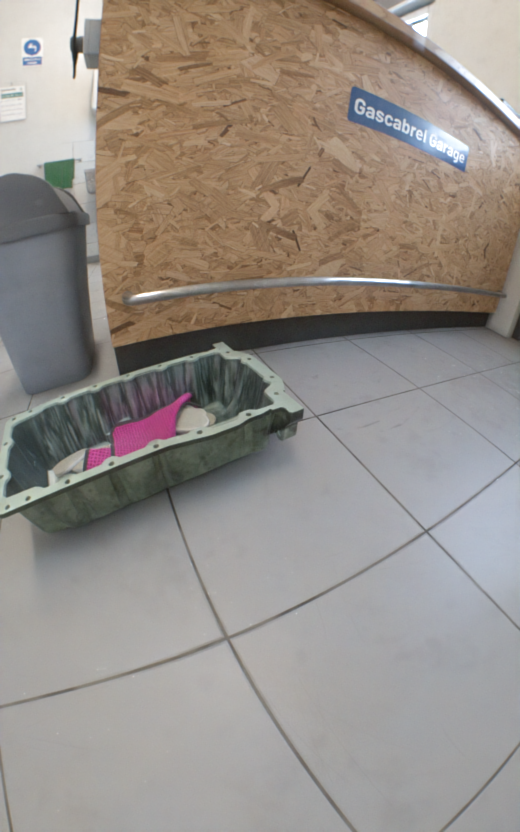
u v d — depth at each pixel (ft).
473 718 0.701
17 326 1.427
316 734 0.668
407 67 1.417
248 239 1.947
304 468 1.619
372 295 2.892
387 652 0.921
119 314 1.745
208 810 0.418
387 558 1.251
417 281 2.854
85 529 1.100
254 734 0.644
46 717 0.479
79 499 0.986
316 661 0.878
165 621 0.895
